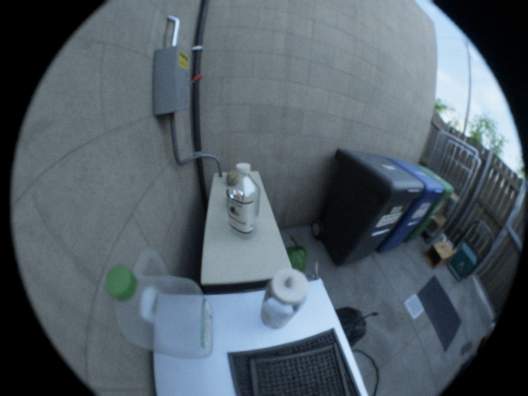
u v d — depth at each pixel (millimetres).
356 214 1059
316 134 1197
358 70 878
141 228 342
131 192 302
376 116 1159
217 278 463
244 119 1029
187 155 831
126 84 197
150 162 402
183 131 721
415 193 829
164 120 469
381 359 574
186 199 815
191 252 818
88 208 151
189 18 346
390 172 850
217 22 536
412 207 1023
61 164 81
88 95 99
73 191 114
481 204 851
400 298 1002
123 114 225
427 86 920
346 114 1122
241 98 933
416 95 1013
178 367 176
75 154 110
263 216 737
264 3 477
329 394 139
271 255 562
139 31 133
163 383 126
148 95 314
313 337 270
